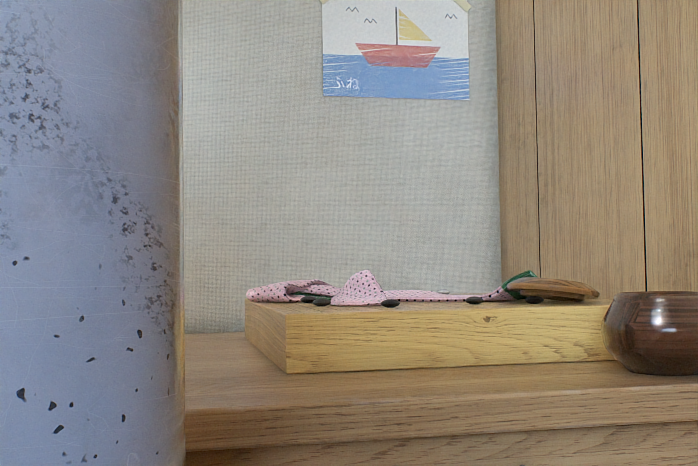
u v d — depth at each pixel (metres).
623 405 0.730
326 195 1.501
